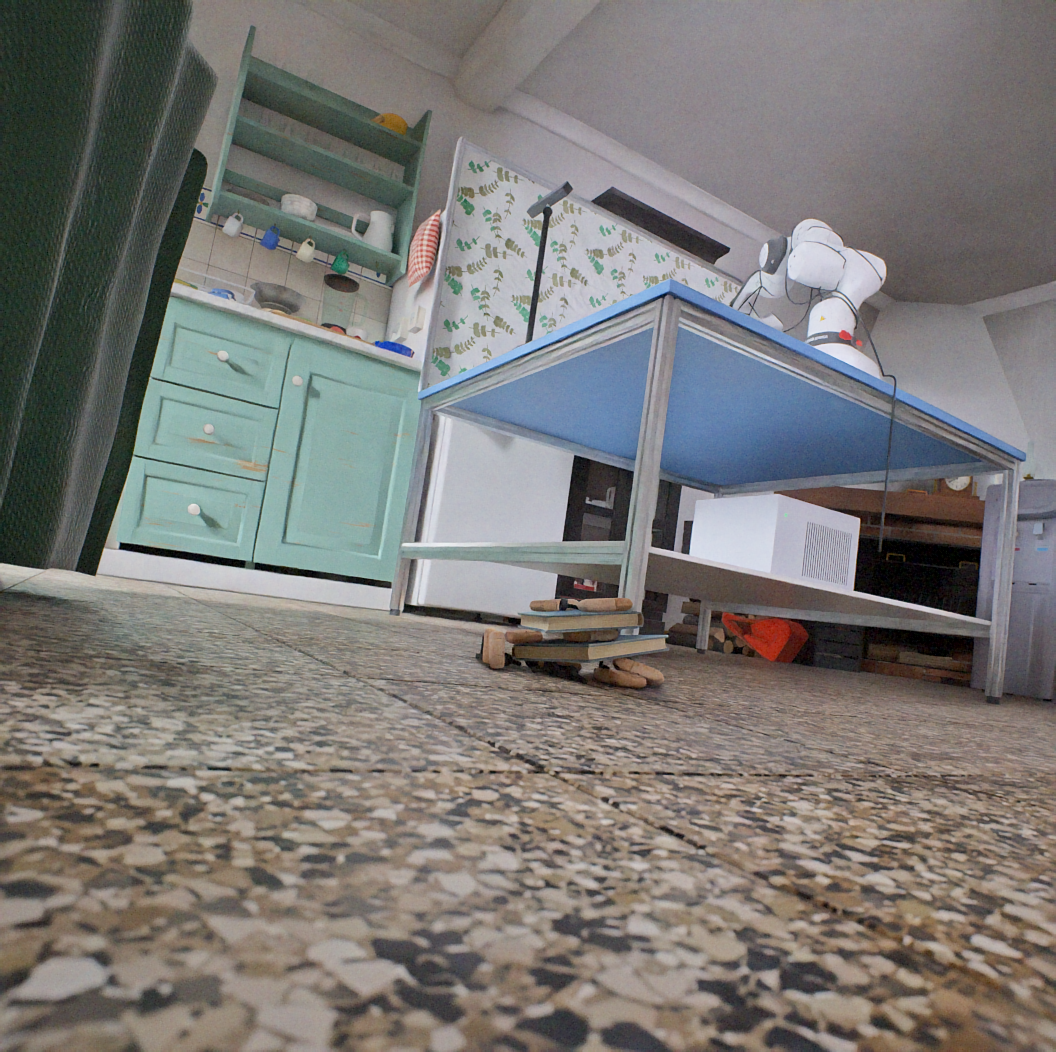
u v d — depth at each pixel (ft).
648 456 4.532
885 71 10.202
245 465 7.919
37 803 0.688
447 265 8.121
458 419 8.101
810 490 14.825
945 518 14.199
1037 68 9.925
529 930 0.580
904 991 0.553
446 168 11.266
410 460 8.885
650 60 10.683
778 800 1.205
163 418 7.526
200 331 7.700
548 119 12.153
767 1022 0.482
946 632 7.267
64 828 0.638
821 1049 0.456
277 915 0.540
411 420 8.896
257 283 9.266
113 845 0.619
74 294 2.649
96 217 2.687
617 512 11.187
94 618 2.644
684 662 6.228
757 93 11.018
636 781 1.191
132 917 0.499
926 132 11.266
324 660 2.347
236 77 9.665
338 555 8.428
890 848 0.988
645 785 1.172
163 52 2.813
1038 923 0.756
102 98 2.621
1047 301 15.145
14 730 0.937
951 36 9.542
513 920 0.595
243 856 0.644
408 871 0.668
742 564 6.978
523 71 10.576
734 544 7.103
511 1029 0.435
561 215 8.933
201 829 0.694
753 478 9.451
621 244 9.426
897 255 14.952
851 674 10.791
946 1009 0.534
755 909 0.694
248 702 1.412
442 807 0.888
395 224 10.752
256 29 9.799
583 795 1.048
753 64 10.441
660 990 0.509
